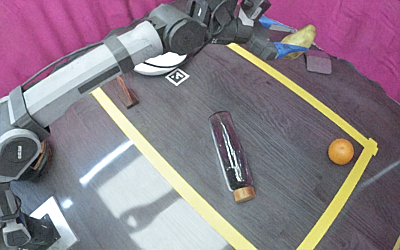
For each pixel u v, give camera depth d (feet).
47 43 2.404
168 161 1.968
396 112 2.189
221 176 1.888
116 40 0.958
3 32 1.858
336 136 2.054
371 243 1.497
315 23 2.636
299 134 2.078
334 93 2.336
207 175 1.895
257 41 1.269
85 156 1.996
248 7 1.164
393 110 2.205
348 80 2.442
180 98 2.326
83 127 2.166
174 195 1.808
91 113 2.255
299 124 2.136
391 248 1.444
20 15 1.904
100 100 2.342
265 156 1.972
